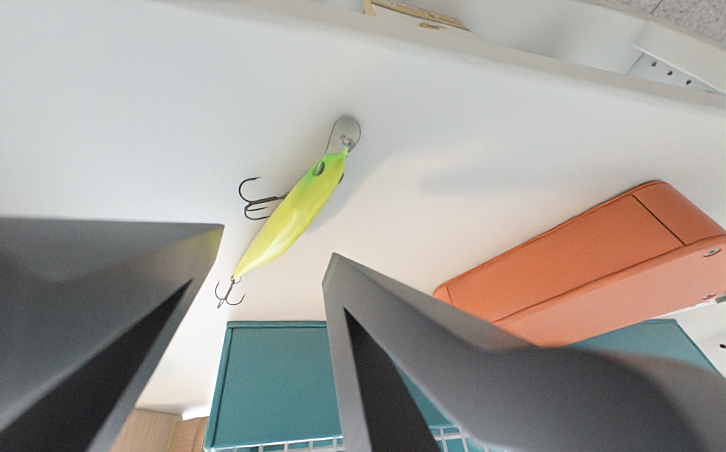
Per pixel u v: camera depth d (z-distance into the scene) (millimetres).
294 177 103
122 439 255
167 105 80
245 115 85
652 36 345
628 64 384
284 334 173
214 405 143
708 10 766
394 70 80
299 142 93
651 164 116
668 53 329
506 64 84
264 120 86
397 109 88
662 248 110
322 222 120
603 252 121
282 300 161
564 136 102
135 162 92
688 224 108
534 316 132
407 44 77
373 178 107
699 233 105
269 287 151
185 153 91
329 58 76
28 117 79
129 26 67
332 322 75
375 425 54
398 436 54
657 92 99
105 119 81
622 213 122
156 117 82
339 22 75
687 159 116
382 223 125
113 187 97
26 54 69
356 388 59
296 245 129
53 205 100
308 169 101
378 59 78
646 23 351
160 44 70
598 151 109
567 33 349
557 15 334
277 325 175
